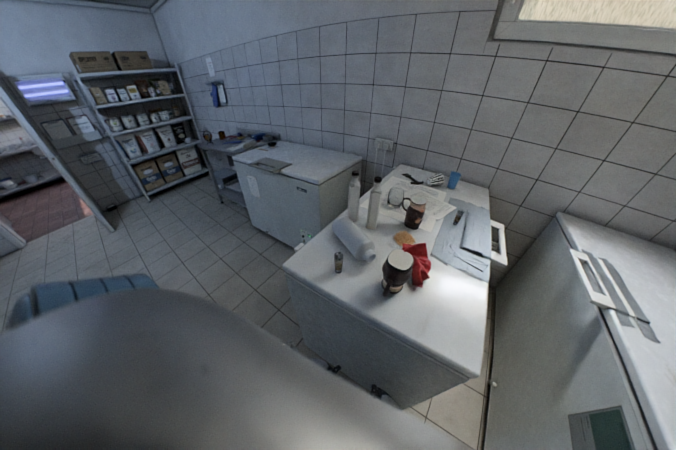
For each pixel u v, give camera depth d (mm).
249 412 53
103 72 1799
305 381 75
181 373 57
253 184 1734
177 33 2085
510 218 1272
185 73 2437
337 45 1280
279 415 55
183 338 70
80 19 1653
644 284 609
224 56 1891
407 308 570
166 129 2663
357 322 615
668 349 420
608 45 649
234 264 1817
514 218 1255
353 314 605
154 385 51
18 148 2942
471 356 456
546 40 760
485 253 737
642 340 448
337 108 1574
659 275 643
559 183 1001
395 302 586
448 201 1072
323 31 1269
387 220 913
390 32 1072
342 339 777
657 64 570
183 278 1663
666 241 804
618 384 425
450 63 1006
